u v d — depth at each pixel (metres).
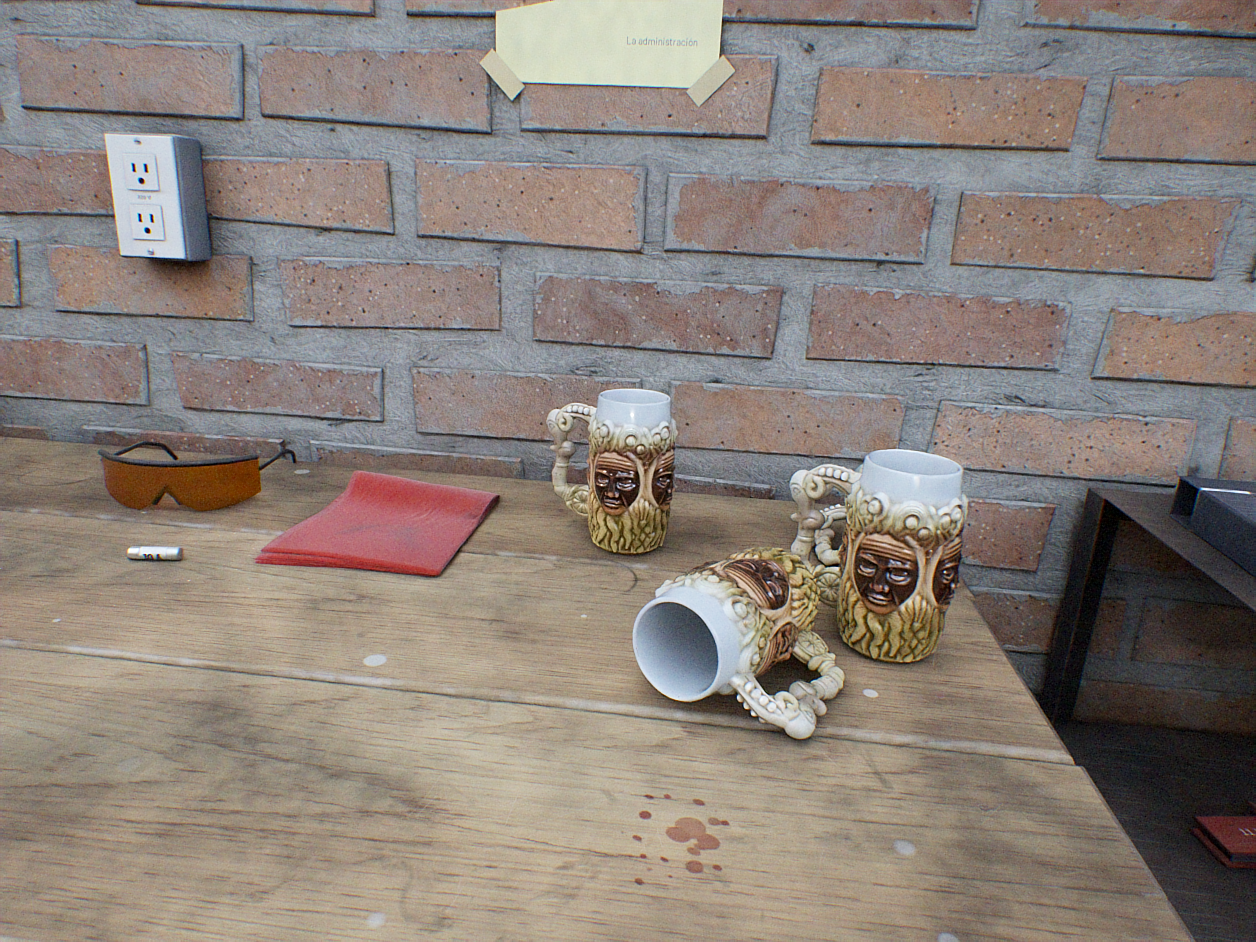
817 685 0.493
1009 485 0.852
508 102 0.802
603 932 0.336
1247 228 0.758
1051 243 0.778
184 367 0.919
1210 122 0.734
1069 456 0.832
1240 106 0.727
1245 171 0.744
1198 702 0.892
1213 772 0.817
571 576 0.661
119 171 0.819
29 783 0.404
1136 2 0.715
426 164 0.823
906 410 0.842
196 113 0.836
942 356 0.819
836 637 0.585
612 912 0.346
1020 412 0.825
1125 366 0.801
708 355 0.850
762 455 0.874
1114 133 0.745
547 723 0.471
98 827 0.379
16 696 0.472
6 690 0.477
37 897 0.340
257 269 0.880
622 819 0.399
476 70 0.793
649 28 0.764
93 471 0.851
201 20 0.814
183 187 0.823
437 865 0.366
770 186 0.792
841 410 0.846
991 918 0.352
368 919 0.337
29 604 0.576
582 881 0.361
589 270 0.839
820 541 0.721
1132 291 0.785
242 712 0.468
